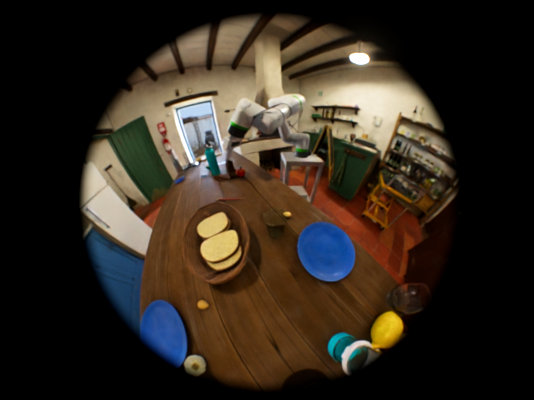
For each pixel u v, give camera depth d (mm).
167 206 453
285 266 246
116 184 910
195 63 665
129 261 455
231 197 482
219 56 704
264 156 2628
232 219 379
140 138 899
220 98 1555
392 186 756
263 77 887
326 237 295
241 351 82
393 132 873
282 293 192
